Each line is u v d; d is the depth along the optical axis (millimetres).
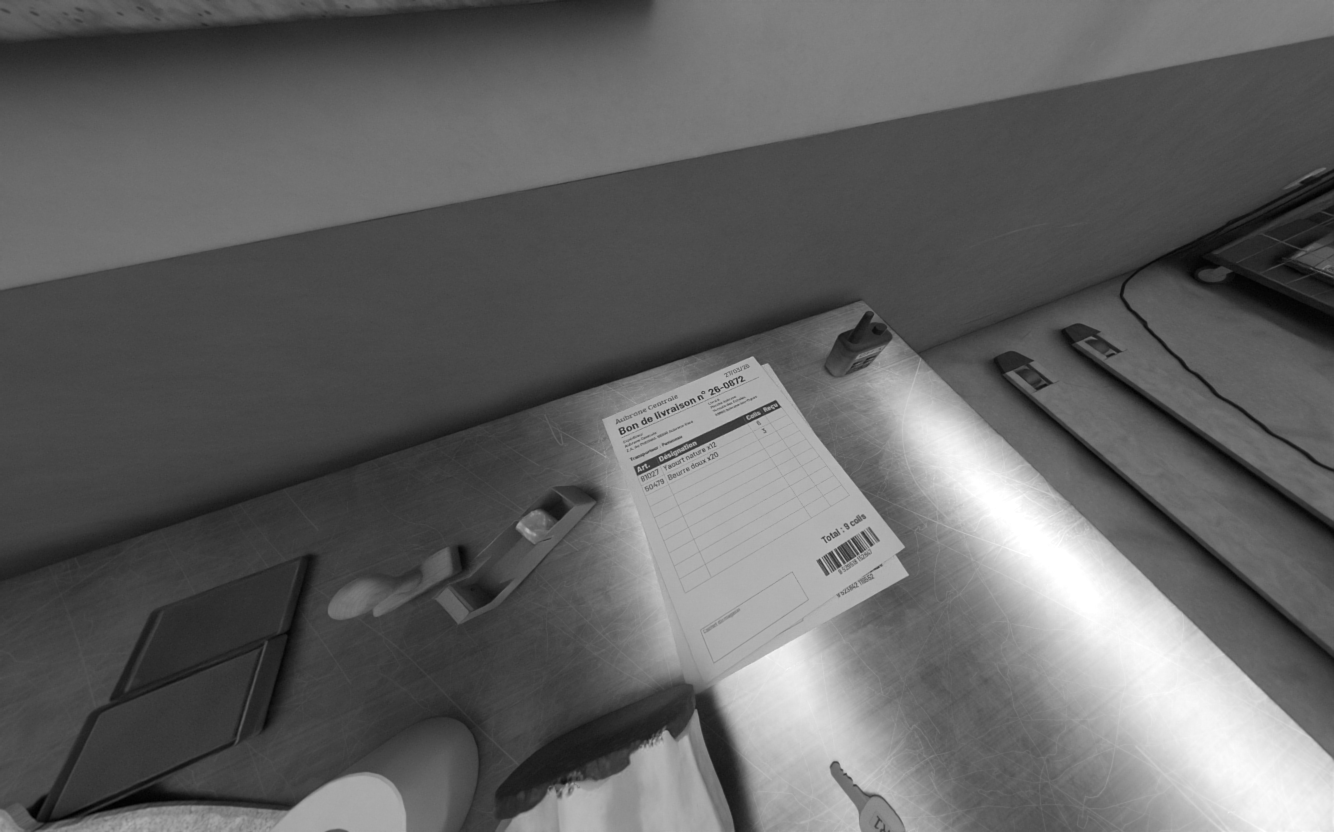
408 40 141
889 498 350
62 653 286
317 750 249
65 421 230
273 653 278
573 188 223
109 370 212
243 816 229
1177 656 272
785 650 279
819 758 242
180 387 241
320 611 300
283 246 188
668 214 271
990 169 393
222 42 125
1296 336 1414
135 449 275
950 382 1306
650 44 173
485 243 233
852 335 342
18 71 115
